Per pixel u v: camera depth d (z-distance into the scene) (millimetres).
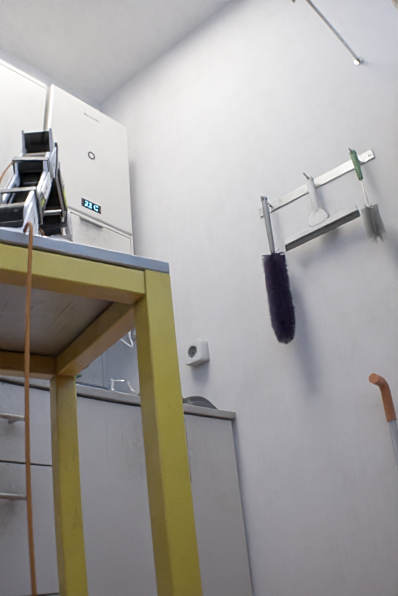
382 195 1443
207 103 2071
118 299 605
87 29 2219
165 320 599
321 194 1587
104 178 1977
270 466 1453
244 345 1633
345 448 1319
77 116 1989
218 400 1642
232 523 1397
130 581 1076
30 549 382
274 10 1959
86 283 566
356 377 1356
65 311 695
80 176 1877
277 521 1385
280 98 1809
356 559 1203
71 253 569
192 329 1797
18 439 1020
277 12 1944
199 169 1992
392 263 1371
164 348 582
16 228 693
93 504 1093
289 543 1340
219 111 2008
